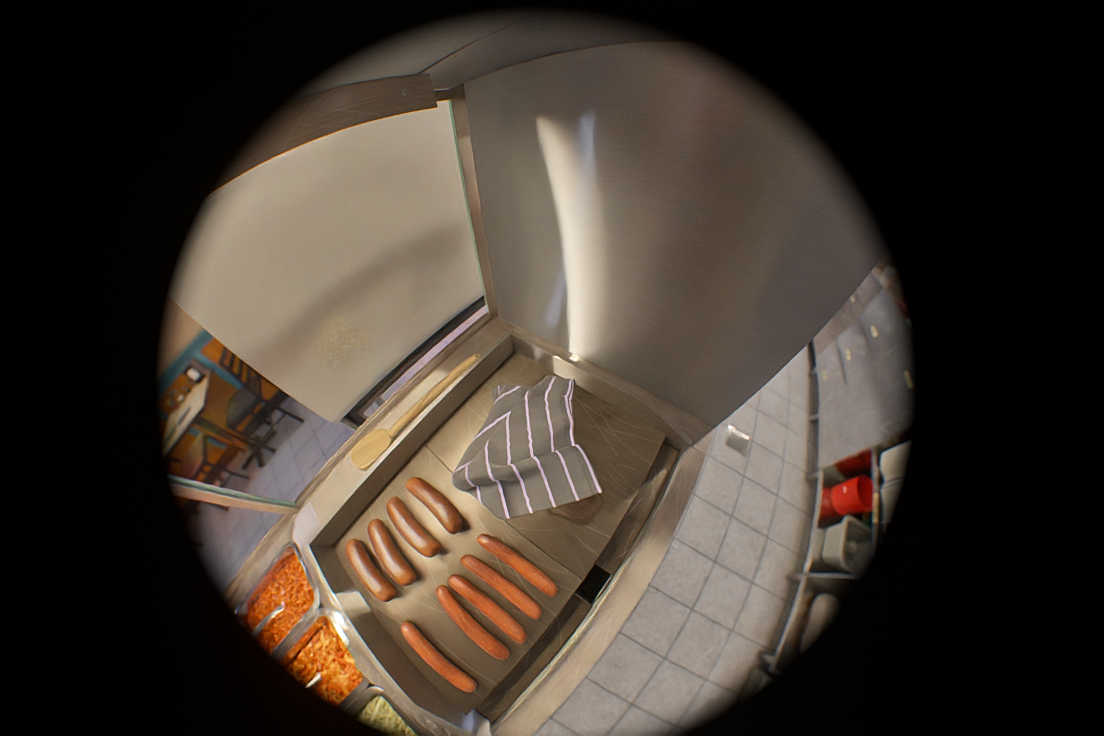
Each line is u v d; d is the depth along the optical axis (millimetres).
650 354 416
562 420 438
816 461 1032
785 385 1377
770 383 1405
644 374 463
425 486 373
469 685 202
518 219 373
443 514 341
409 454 430
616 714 542
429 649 233
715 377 349
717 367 334
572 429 436
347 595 264
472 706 192
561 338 557
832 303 160
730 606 739
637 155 199
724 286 246
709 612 749
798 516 891
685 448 401
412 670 214
